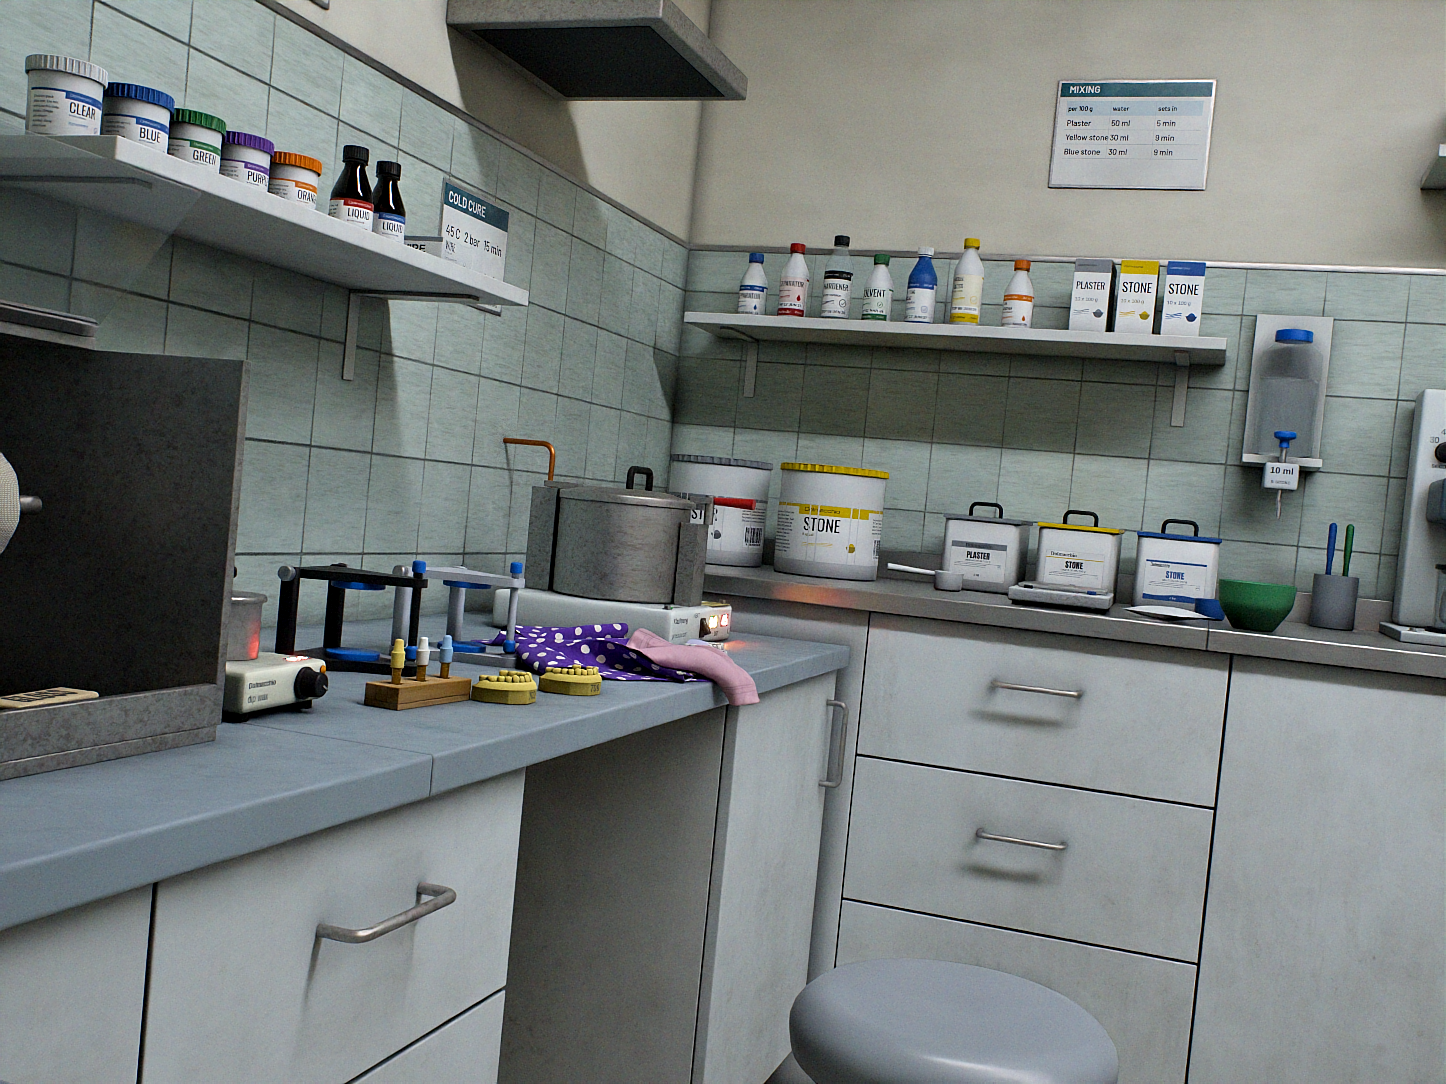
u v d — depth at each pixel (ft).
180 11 5.381
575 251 8.756
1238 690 7.448
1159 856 7.577
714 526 9.448
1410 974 7.180
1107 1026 7.664
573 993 6.678
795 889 7.675
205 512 3.648
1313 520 9.141
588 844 6.653
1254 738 7.422
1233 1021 7.455
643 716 5.131
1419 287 8.940
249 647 4.129
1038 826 7.784
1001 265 9.792
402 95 6.826
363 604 6.949
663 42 7.089
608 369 9.395
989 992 5.196
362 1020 3.662
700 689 5.688
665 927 6.527
